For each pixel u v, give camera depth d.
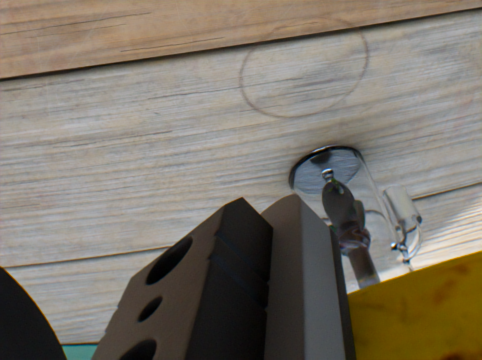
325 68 0.275
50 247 0.326
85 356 0.407
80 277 0.351
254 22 0.252
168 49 0.252
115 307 0.382
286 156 0.310
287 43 0.264
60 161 0.283
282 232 0.057
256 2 0.246
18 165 0.280
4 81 0.250
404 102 0.301
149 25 0.243
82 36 0.241
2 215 0.302
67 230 0.318
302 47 0.265
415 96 0.300
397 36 0.272
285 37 0.260
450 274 0.050
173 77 0.262
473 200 0.379
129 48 0.248
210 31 0.250
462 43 0.283
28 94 0.254
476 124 0.326
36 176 0.287
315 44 0.265
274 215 0.062
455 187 0.363
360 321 0.050
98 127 0.273
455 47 0.284
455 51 0.285
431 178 0.350
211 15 0.246
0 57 0.240
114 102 0.265
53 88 0.255
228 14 0.247
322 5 0.253
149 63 0.257
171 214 0.324
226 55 0.260
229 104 0.278
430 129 0.320
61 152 0.279
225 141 0.294
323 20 0.258
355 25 0.263
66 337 0.401
